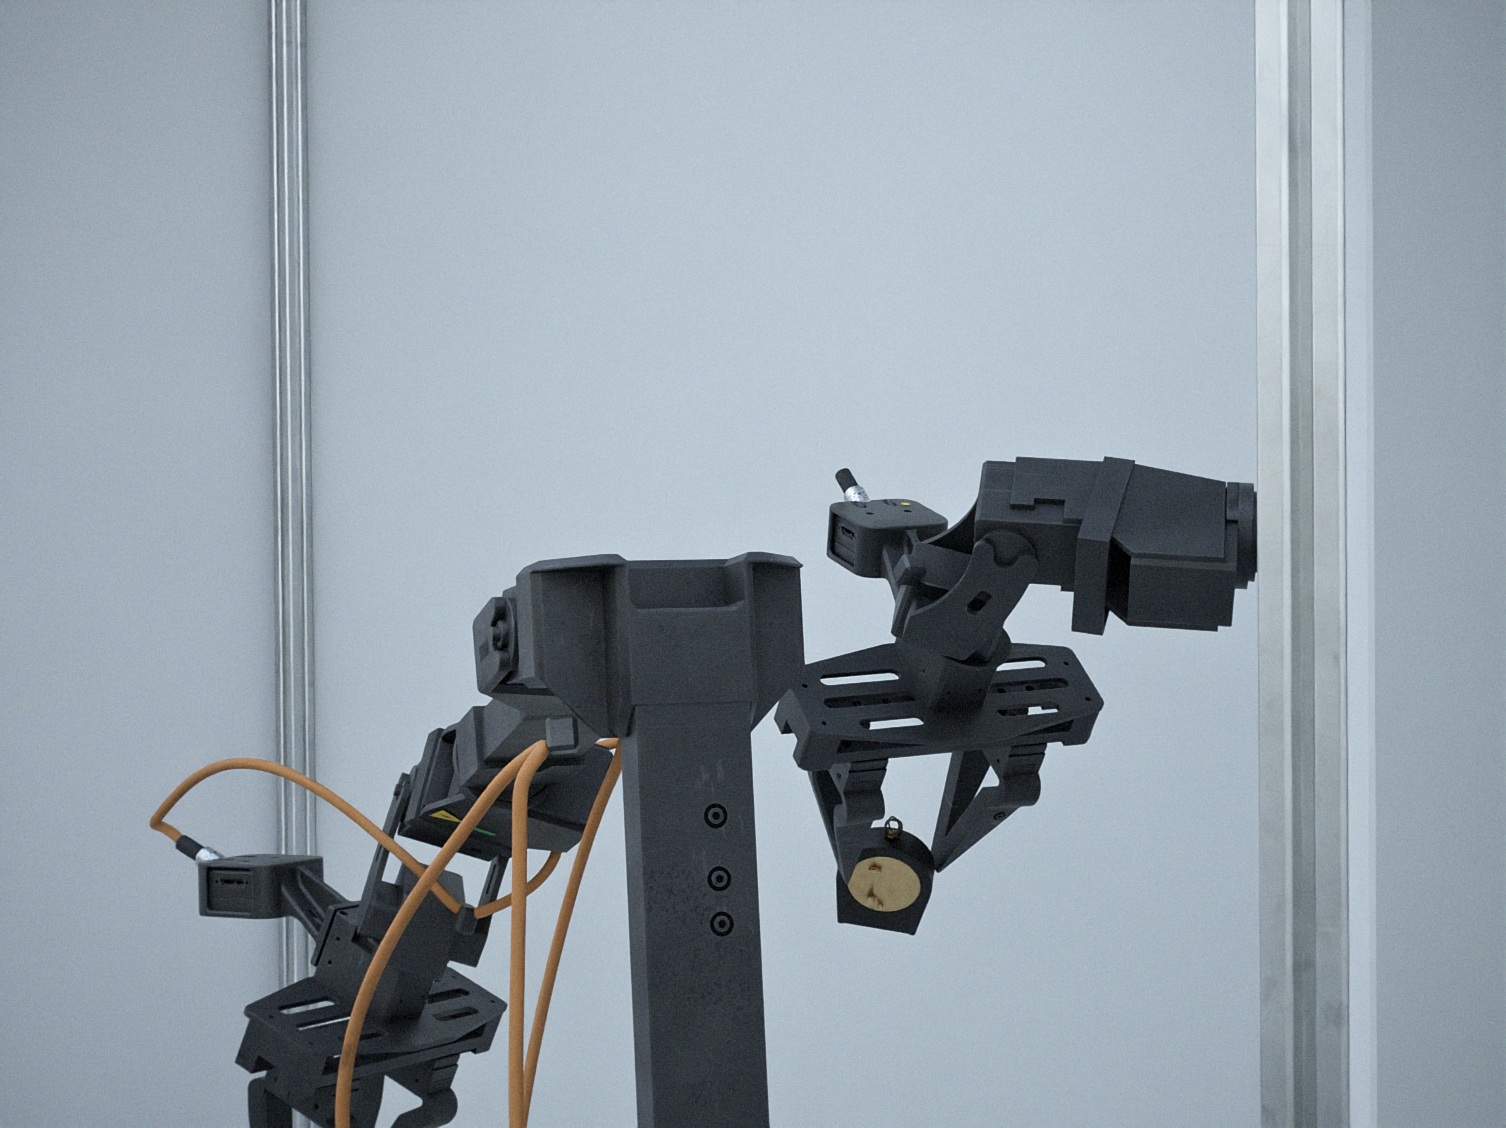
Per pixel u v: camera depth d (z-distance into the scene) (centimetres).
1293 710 57.0
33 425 198.2
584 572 102.1
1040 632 167.7
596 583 102.2
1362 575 55.7
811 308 179.1
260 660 211.8
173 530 206.4
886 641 175.6
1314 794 56.6
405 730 206.0
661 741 100.2
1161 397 161.7
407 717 205.8
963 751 142.5
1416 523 56.6
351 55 208.5
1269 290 56.9
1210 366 159.4
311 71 211.6
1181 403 160.8
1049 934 167.7
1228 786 159.2
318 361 211.7
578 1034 194.6
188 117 207.0
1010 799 139.4
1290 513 56.8
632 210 189.5
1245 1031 158.7
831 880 179.0
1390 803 56.0
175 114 206.2
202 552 208.1
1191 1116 161.3
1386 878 56.0
